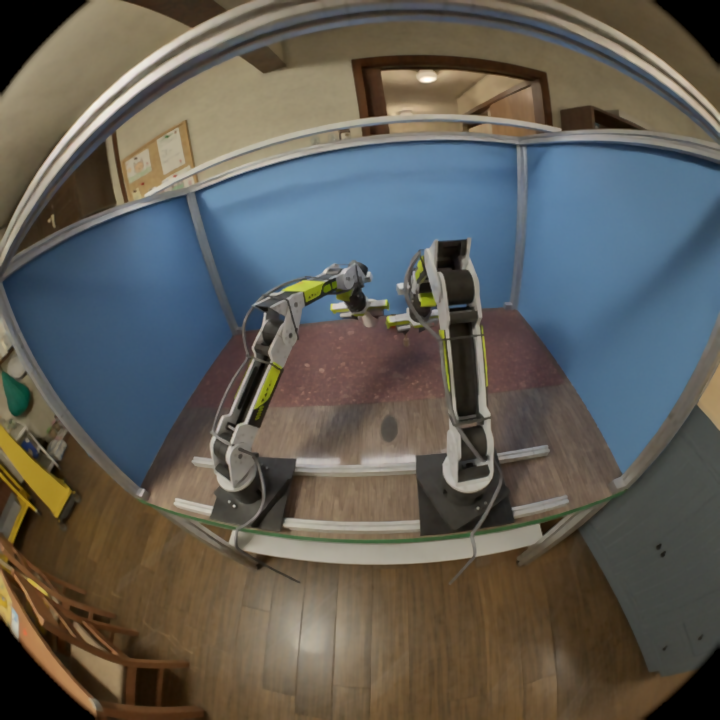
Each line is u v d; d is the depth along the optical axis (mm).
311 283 621
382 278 1080
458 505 468
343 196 892
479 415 441
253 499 509
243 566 1015
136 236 617
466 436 428
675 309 292
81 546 864
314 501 553
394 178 847
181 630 661
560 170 567
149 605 722
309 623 797
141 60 441
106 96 70
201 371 977
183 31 406
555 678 372
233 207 903
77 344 427
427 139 732
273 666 604
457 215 913
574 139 423
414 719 380
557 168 578
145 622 625
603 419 548
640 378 411
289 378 913
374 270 1061
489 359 861
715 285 181
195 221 904
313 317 1195
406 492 549
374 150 788
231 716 314
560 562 830
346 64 885
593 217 494
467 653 615
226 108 984
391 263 1041
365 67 912
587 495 441
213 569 983
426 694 484
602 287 523
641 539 535
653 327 362
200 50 72
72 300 405
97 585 685
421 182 850
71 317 405
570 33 52
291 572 1002
